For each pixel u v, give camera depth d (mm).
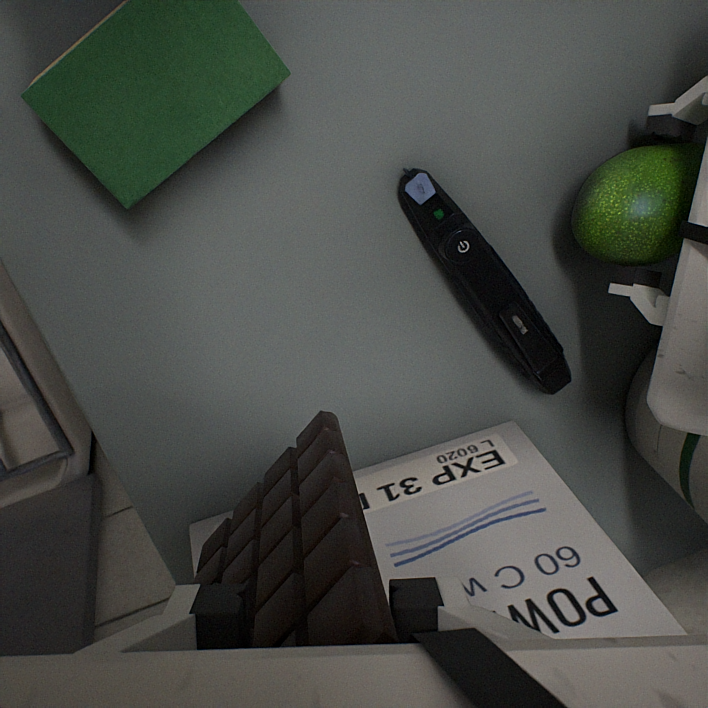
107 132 331
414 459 475
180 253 397
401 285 432
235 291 412
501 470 450
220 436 447
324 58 372
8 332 772
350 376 449
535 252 442
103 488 861
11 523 821
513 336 432
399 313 439
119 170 339
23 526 810
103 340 407
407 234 420
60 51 346
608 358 485
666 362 363
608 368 488
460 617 148
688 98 378
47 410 803
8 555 776
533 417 491
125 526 794
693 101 376
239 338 424
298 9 360
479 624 144
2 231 373
